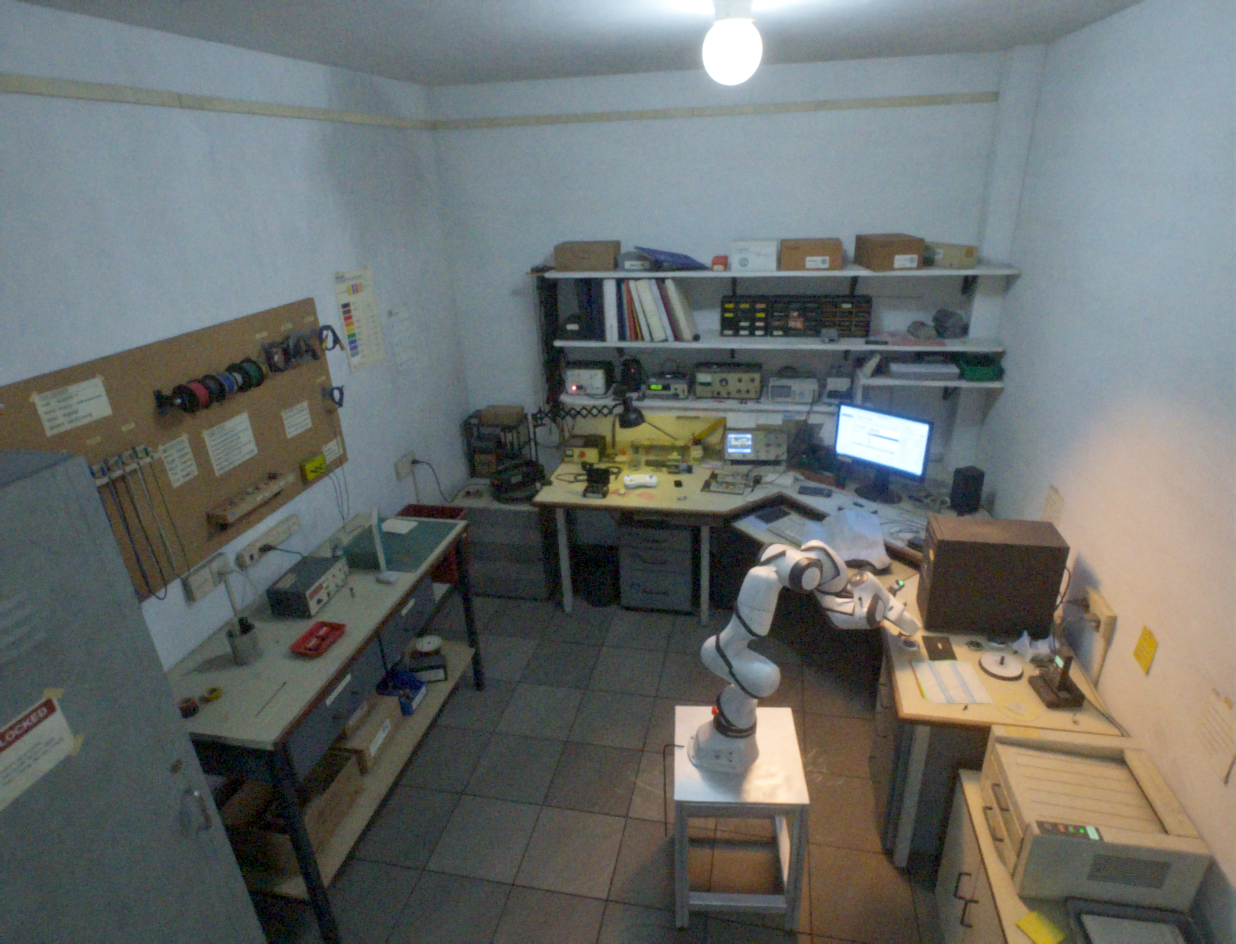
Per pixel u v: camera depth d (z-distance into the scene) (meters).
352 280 3.043
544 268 3.648
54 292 1.793
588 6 1.949
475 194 3.773
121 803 1.530
